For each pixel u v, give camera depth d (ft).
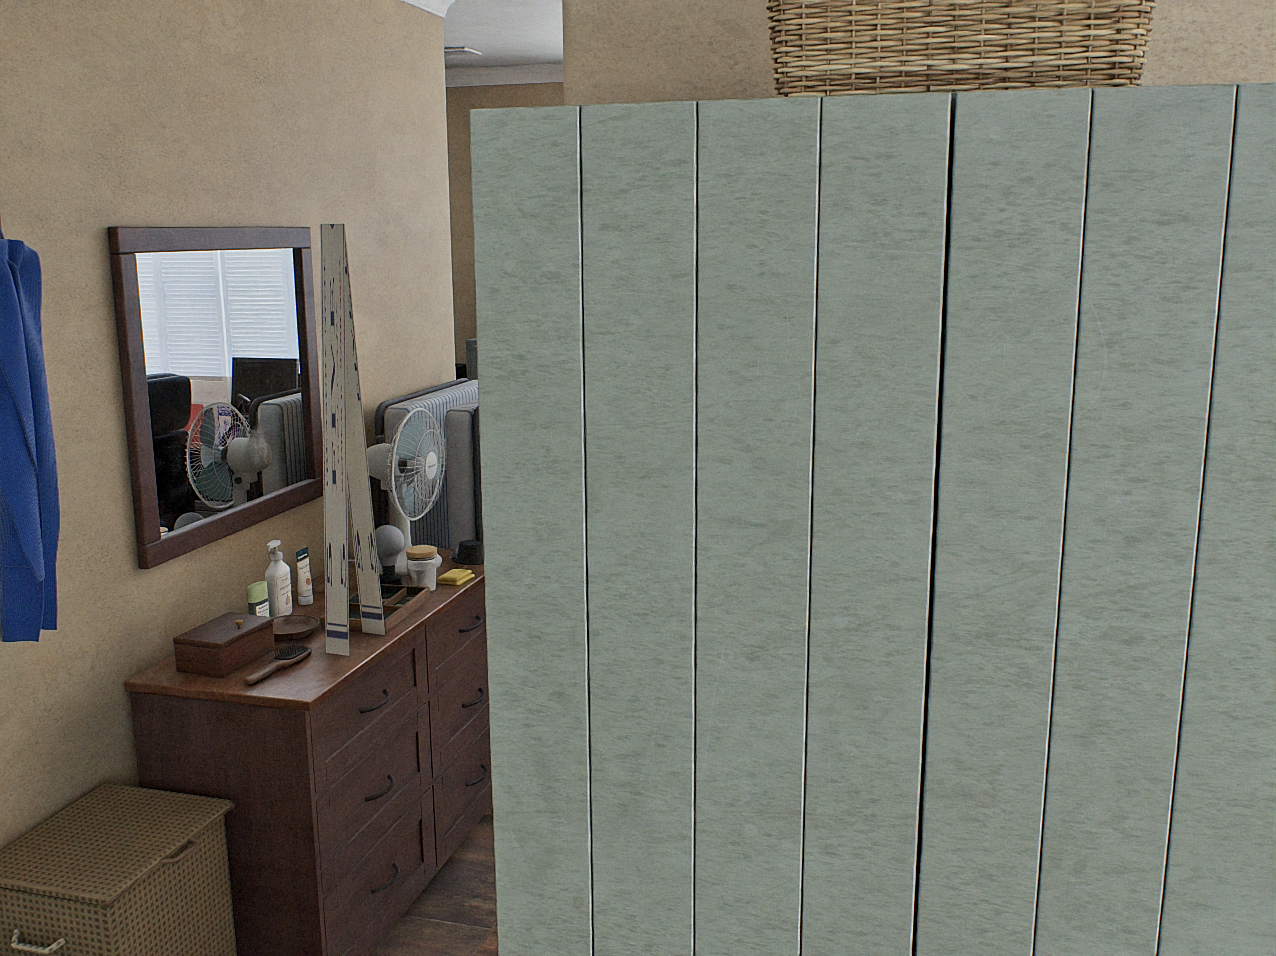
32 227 7.941
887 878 3.644
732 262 3.396
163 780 8.760
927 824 3.575
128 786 8.659
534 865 3.969
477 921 10.489
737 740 3.685
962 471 3.341
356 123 12.160
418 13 13.411
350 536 12.454
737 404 3.475
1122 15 3.291
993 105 3.131
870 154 3.238
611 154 3.427
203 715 8.543
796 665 3.585
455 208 21.092
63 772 8.462
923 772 3.910
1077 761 3.417
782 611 3.563
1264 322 3.061
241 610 10.562
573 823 3.898
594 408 3.594
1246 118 2.979
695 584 3.629
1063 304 3.183
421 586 10.548
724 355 3.456
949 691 3.476
